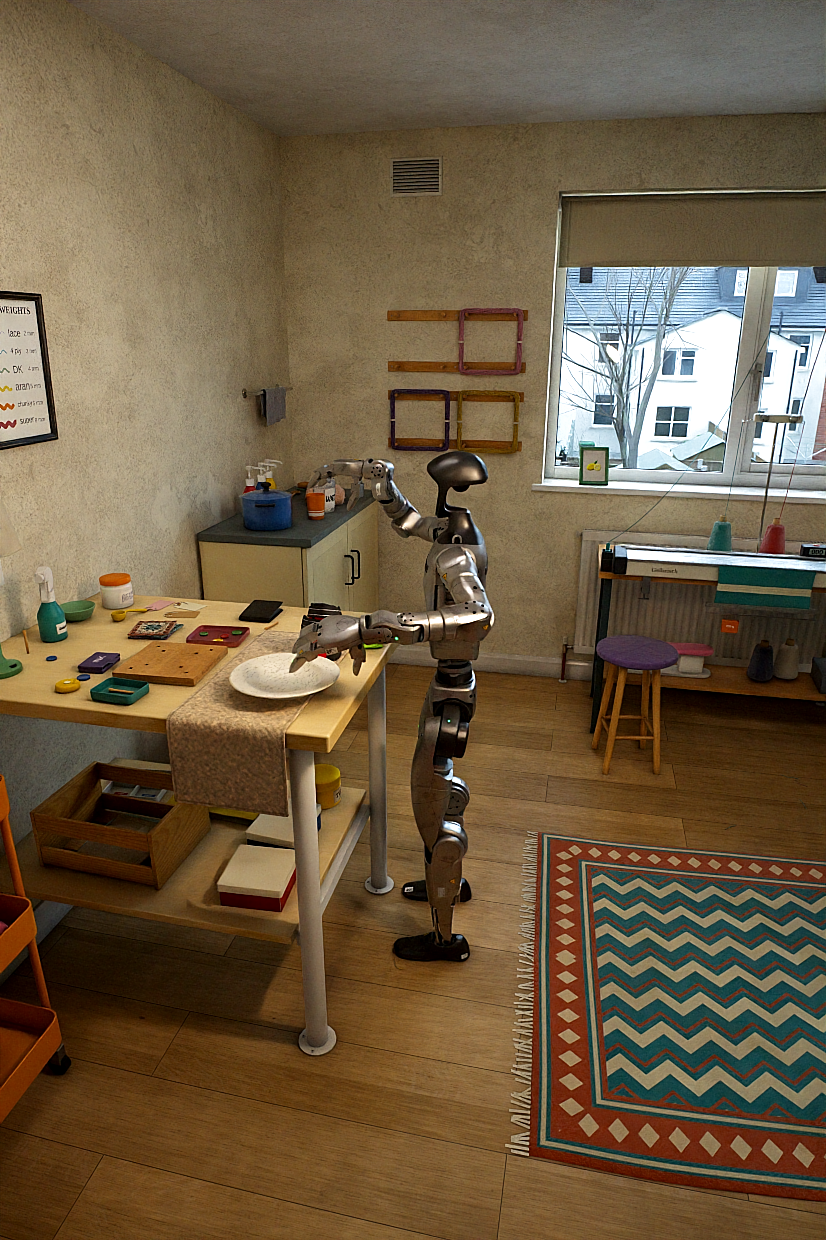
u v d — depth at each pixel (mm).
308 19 2050
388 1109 1646
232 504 3119
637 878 2360
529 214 3150
